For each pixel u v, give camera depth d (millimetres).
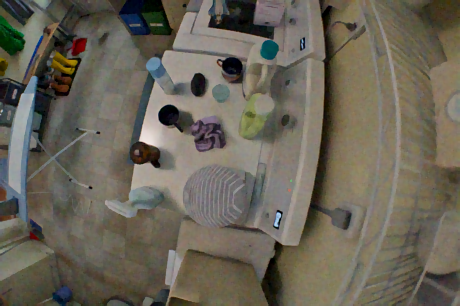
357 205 424
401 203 268
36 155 1607
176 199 697
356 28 441
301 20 629
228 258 743
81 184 1571
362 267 322
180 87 719
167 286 1545
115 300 1435
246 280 586
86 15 1696
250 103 523
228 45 731
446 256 53
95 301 1511
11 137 738
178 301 486
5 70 896
